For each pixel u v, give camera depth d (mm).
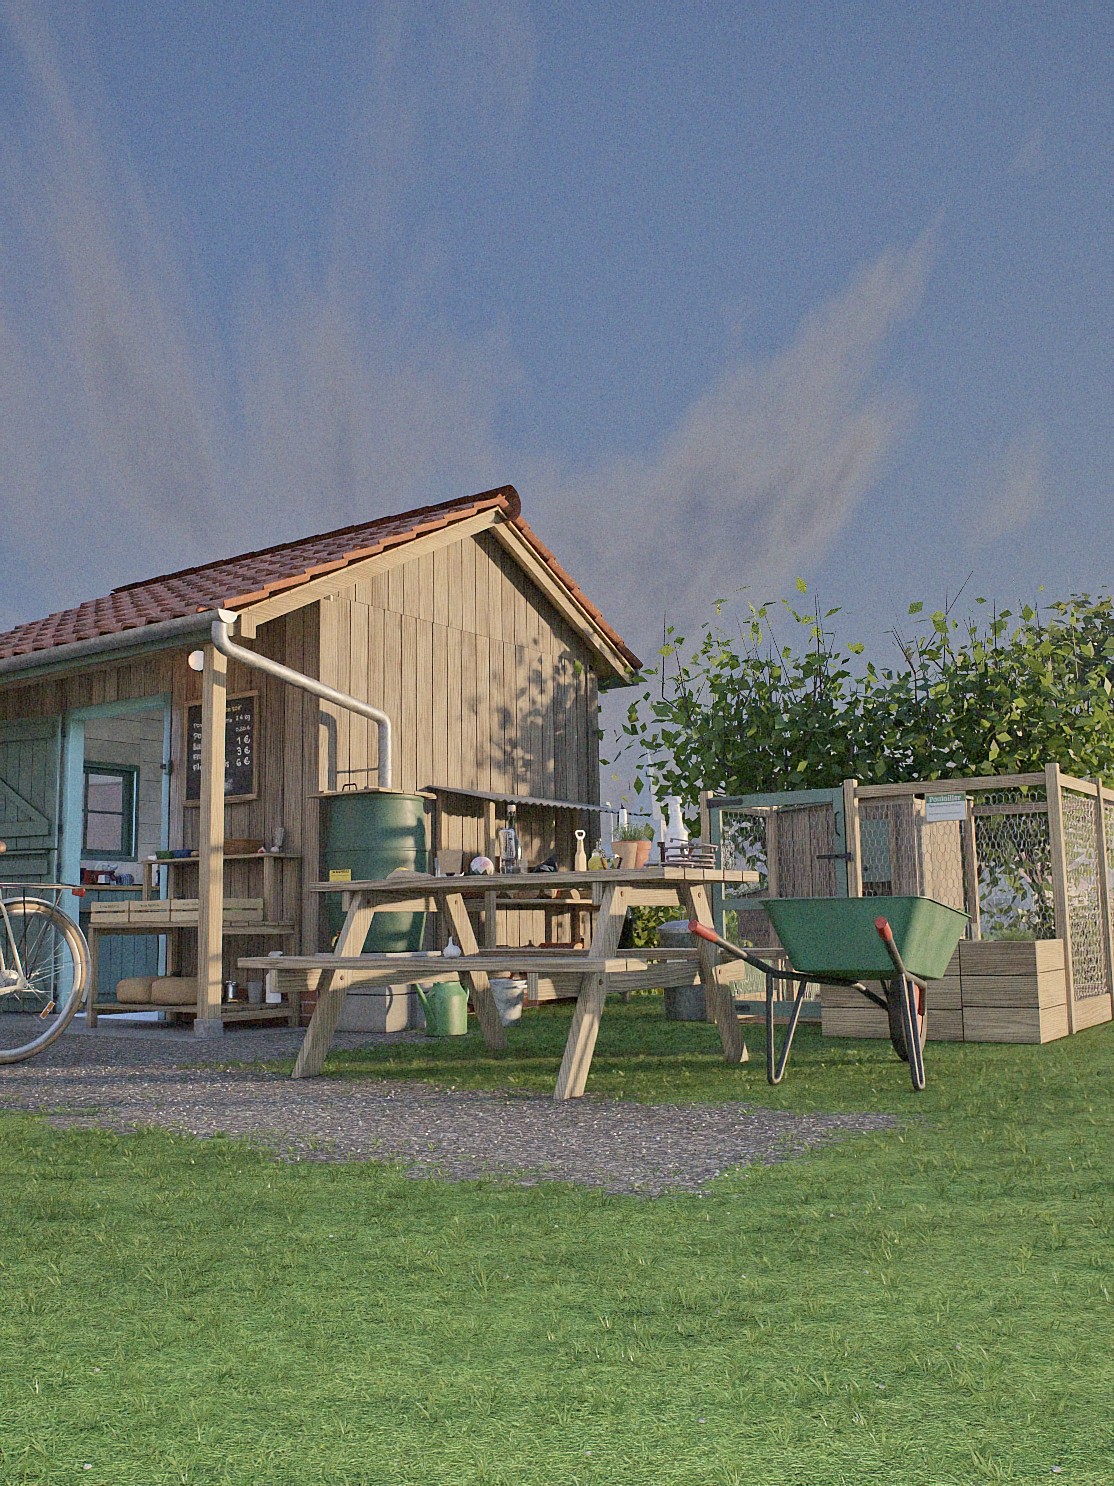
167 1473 1333
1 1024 7735
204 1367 1663
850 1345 1712
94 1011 7458
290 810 7532
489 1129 3598
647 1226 2417
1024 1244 2215
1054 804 6212
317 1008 5023
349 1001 7034
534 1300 1950
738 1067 5006
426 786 8183
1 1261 2204
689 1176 2885
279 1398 1550
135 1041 6538
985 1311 1843
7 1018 8257
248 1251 2220
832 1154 3036
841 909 4412
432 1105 4081
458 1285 2038
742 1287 1962
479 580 8826
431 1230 2412
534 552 9042
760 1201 2613
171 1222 2497
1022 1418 1441
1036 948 5687
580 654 9767
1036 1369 1598
